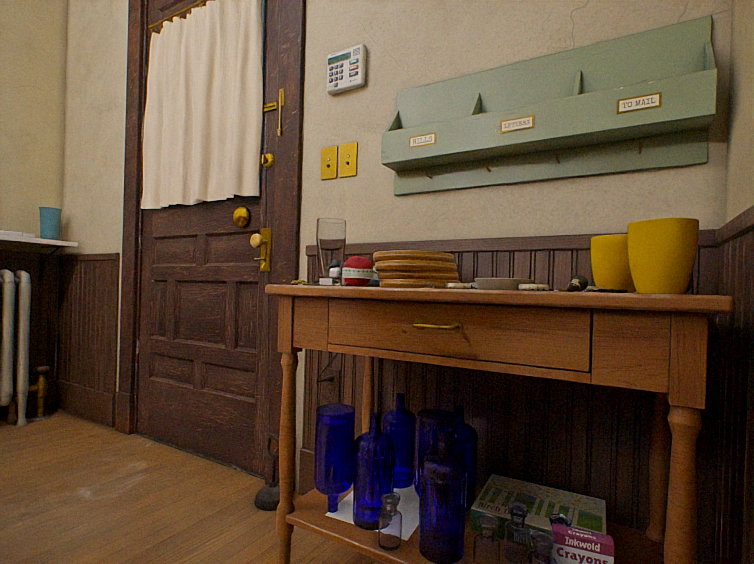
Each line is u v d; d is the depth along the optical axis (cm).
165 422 191.8
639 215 98.0
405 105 128.3
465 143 109.6
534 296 65.7
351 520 94.1
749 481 64.2
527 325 68.9
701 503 90.6
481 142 107.4
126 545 116.6
